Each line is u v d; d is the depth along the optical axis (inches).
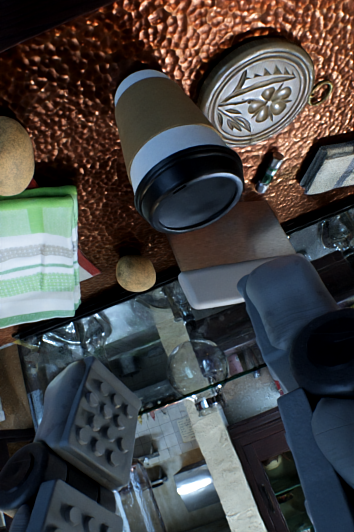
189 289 12.97
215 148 7.16
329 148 14.49
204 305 12.89
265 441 61.00
